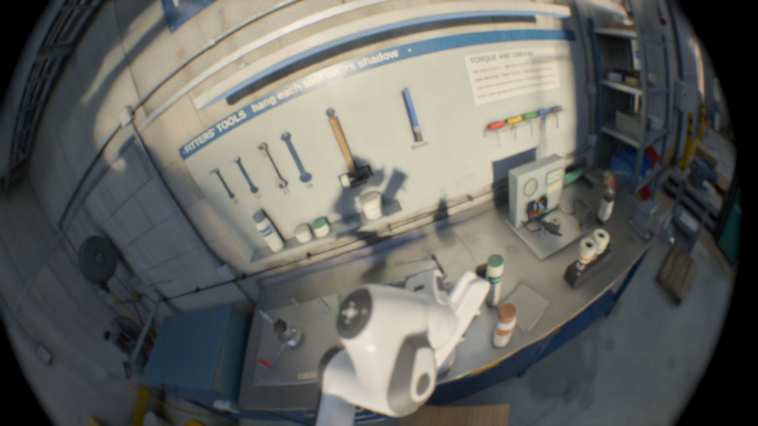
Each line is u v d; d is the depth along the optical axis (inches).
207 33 24.63
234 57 27.77
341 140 34.67
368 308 9.85
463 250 41.09
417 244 46.73
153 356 36.08
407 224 47.49
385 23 21.30
